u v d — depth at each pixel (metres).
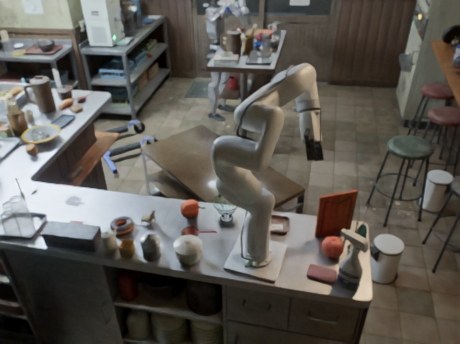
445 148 3.983
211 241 1.778
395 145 2.956
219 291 1.795
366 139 4.192
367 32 4.810
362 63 5.019
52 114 2.836
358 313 1.566
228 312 1.761
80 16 4.335
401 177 3.664
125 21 4.949
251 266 1.634
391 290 2.718
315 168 3.848
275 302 1.649
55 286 2.034
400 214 3.287
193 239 1.681
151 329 2.127
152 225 1.881
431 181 3.168
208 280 1.646
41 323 2.275
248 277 1.610
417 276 2.796
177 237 1.809
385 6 4.614
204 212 1.931
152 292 1.851
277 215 1.861
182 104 5.070
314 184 3.660
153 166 4.034
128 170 4.005
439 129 3.952
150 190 3.717
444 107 3.352
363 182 3.639
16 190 2.158
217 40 4.298
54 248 1.801
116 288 1.964
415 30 4.125
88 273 1.867
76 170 2.798
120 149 4.097
